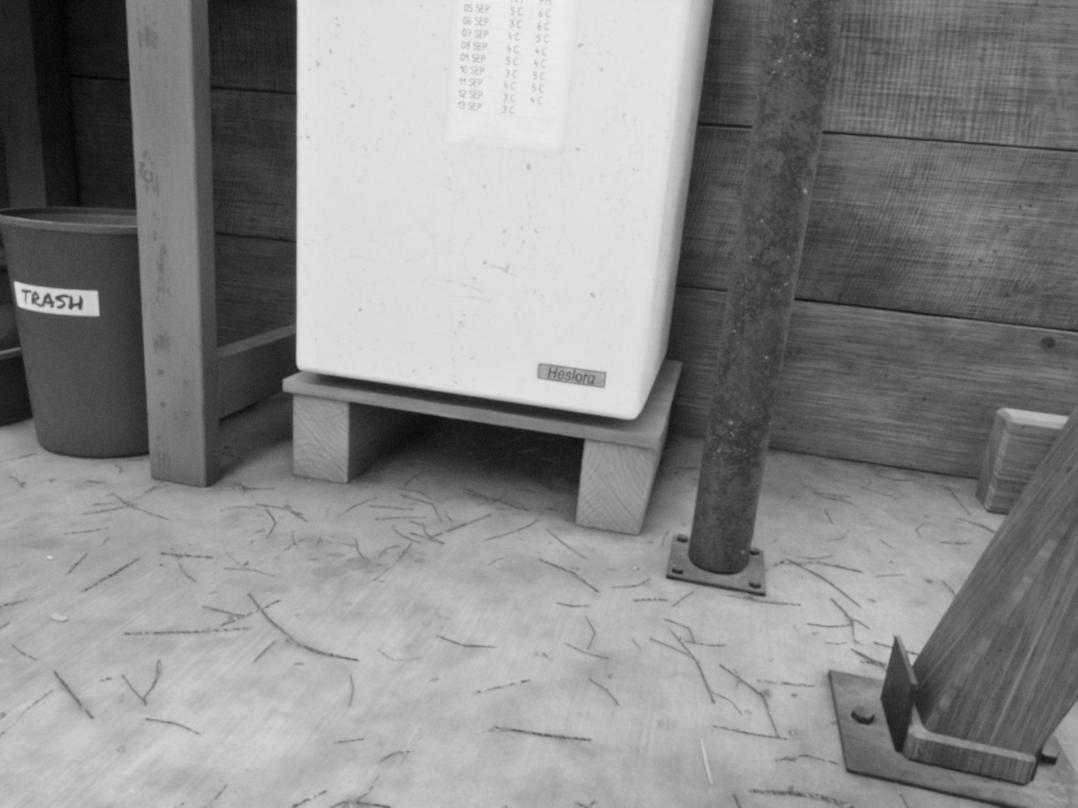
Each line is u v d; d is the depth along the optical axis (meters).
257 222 1.653
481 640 0.835
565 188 0.980
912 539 1.179
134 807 0.591
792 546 1.120
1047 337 1.370
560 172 0.977
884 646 0.891
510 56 0.955
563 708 0.741
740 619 0.920
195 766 0.635
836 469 1.449
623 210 0.971
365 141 1.022
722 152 1.415
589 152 0.963
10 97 1.603
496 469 1.306
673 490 1.284
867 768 0.690
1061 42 1.260
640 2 0.909
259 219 1.650
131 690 0.714
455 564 0.988
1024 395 1.402
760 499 1.279
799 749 0.715
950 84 1.309
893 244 1.389
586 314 1.013
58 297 1.118
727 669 0.820
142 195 1.042
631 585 0.971
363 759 0.657
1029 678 0.657
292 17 1.529
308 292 1.094
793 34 0.836
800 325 1.459
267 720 0.692
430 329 1.067
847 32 1.324
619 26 0.920
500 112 0.974
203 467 1.128
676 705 0.760
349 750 0.666
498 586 0.945
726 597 0.966
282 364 1.292
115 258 1.119
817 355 1.466
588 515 1.115
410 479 1.235
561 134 0.964
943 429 1.447
